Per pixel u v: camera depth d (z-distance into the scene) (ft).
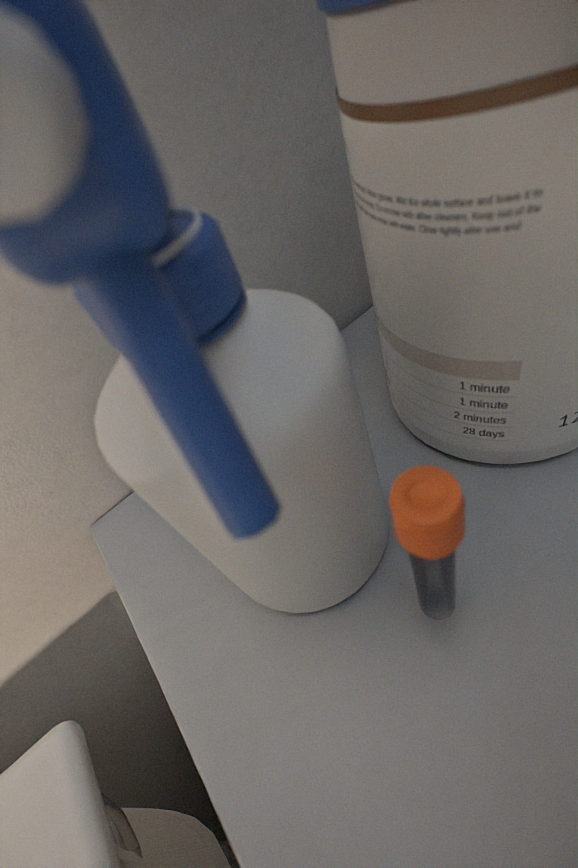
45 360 0.588
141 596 0.628
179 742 1.407
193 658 0.546
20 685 0.854
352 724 0.450
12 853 0.496
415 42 0.283
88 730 1.067
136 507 0.748
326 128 0.674
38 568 0.745
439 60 0.281
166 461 0.303
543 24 0.249
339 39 0.335
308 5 0.574
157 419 0.308
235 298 0.303
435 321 0.445
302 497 0.349
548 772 0.384
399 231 0.398
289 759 0.447
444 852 0.372
